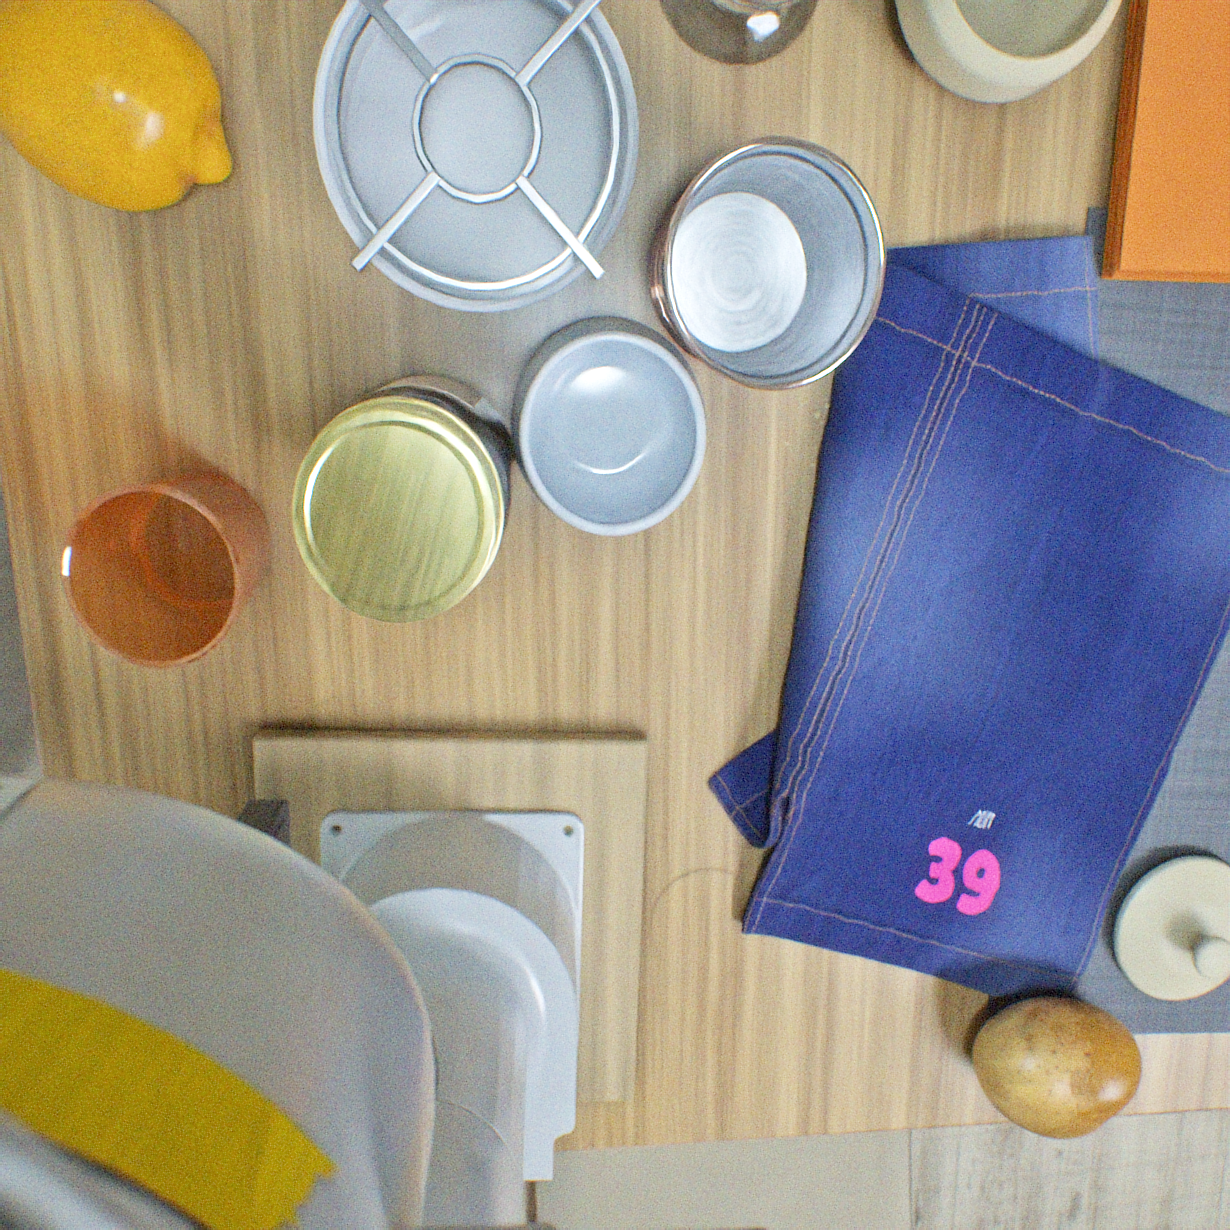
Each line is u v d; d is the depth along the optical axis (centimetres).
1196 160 49.3
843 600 51.8
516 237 48.6
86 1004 6.5
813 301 48.0
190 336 48.9
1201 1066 63.4
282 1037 7.3
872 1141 92.3
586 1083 58.4
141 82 40.4
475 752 53.3
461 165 47.6
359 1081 7.7
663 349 43.1
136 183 42.1
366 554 38.4
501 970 47.2
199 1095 6.4
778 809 54.1
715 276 49.2
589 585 53.3
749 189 47.7
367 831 53.3
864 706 53.7
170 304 48.5
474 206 48.1
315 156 47.6
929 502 52.2
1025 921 58.9
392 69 46.5
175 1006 6.9
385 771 53.2
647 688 54.8
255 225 48.0
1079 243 50.8
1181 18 47.9
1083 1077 55.6
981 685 54.8
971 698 54.9
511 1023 44.9
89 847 8.0
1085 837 58.6
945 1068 61.8
